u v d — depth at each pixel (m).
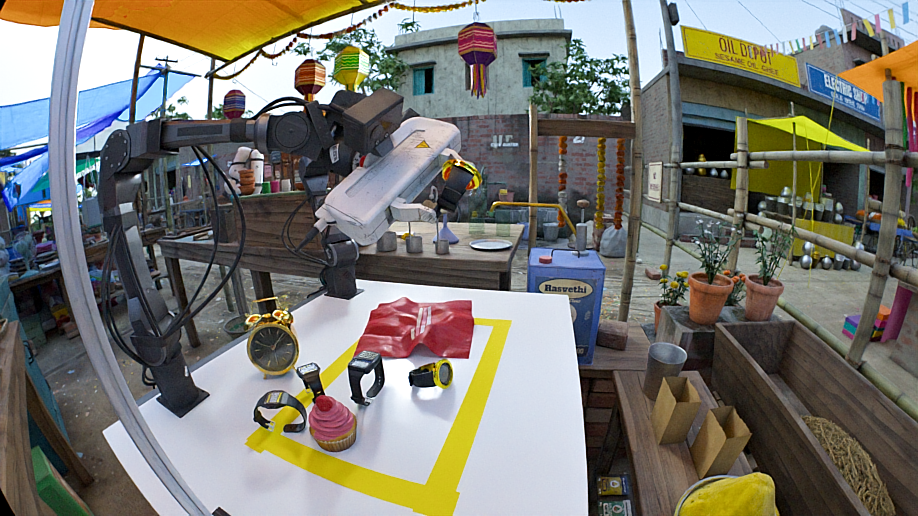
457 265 0.974
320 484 0.276
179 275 1.607
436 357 0.562
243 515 0.203
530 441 0.357
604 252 3.977
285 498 0.245
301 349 0.568
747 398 0.630
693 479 0.390
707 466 0.378
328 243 0.812
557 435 0.363
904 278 0.342
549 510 0.252
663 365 0.604
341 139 0.374
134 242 0.291
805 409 0.568
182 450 0.258
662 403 0.537
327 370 0.506
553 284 0.925
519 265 3.730
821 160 0.818
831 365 0.515
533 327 0.669
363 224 0.299
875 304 0.456
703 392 0.623
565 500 0.263
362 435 0.364
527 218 5.277
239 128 0.315
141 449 0.116
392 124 0.332
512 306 0.782
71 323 1.280
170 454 0.241
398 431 0.377
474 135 5.735
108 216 0.246
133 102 1.137
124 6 0.654
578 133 1.355
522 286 3.039
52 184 0.069
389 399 0.443
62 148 0.073
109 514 0.350
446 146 0.380
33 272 0.898
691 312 1.090
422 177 0.373
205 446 0.282
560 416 0.398
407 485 0.290
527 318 0.714
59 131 0.067
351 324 0.686
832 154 0.724
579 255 0.999
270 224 1.151
